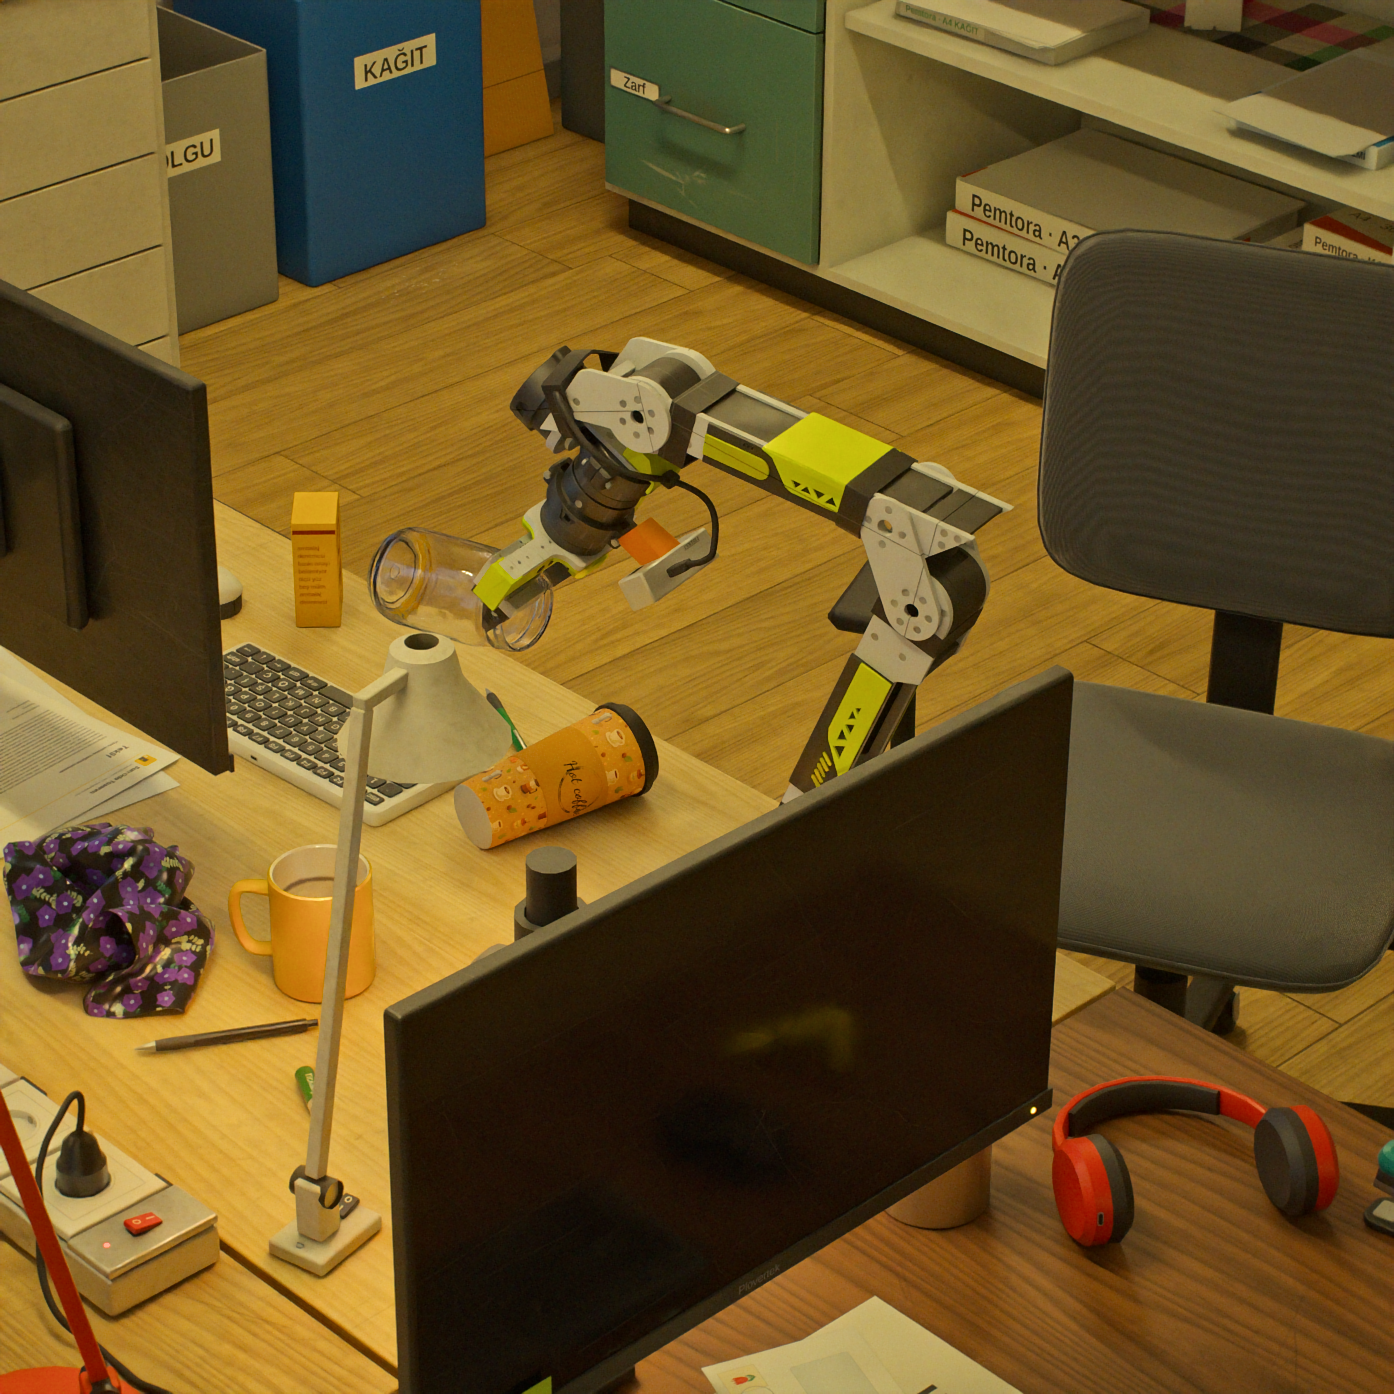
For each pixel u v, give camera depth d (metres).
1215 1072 2.826
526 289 5.874
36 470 2.869
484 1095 2.073
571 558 2.843
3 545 2.935
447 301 5.834
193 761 2.887
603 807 3.183
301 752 3.229
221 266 5.723
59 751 3.253
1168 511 3.799
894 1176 2.388
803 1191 2.323
